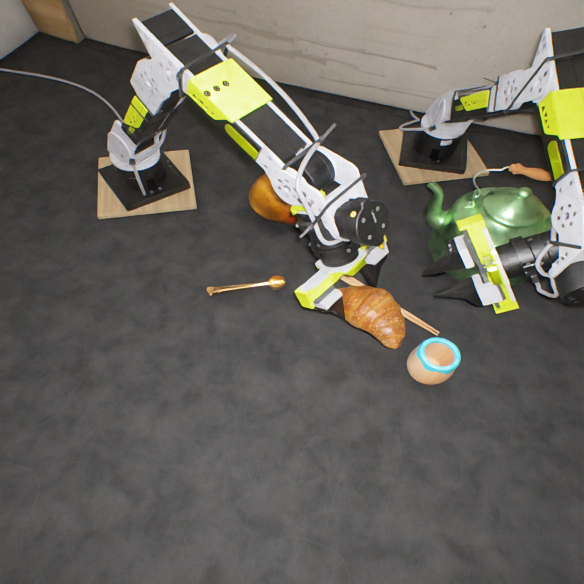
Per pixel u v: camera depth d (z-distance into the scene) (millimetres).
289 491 640
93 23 1222
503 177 1005
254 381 729
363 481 649
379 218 556
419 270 859
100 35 1245
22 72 1167
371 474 654
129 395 712
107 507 624
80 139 1046
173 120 1092
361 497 637
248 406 706
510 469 663
